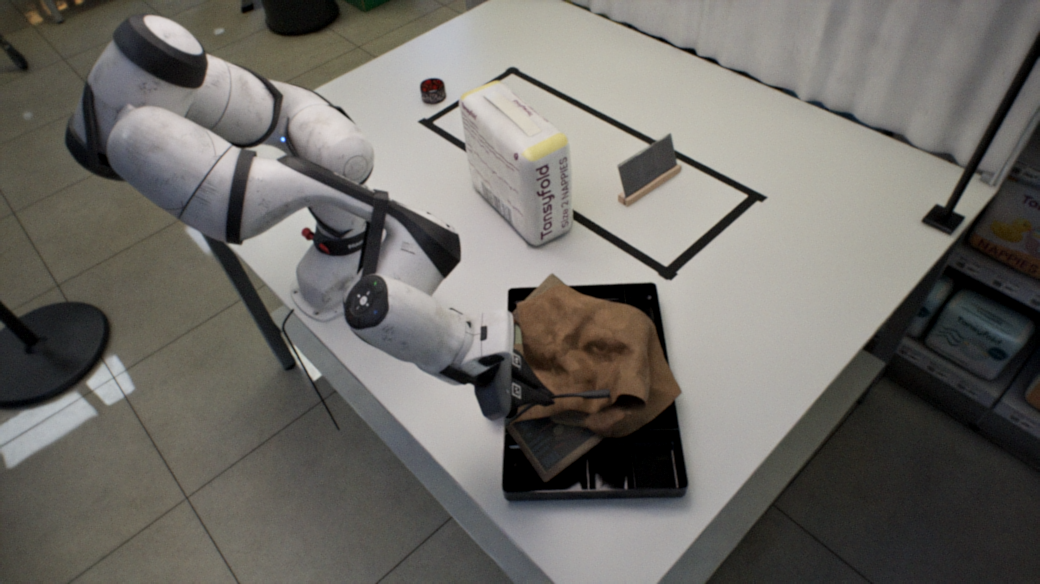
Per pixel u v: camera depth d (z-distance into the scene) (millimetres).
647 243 1385
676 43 1866
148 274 2632
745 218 1413
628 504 1029
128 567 1880
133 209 2897
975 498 1846
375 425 1855
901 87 1489
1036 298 1674
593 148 1600
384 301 776
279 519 1942
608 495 1019
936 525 1806
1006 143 1386
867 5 1437
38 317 2473
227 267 1890
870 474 1910
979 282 2093
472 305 1308
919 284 1652
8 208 2960
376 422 1861
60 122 3381
